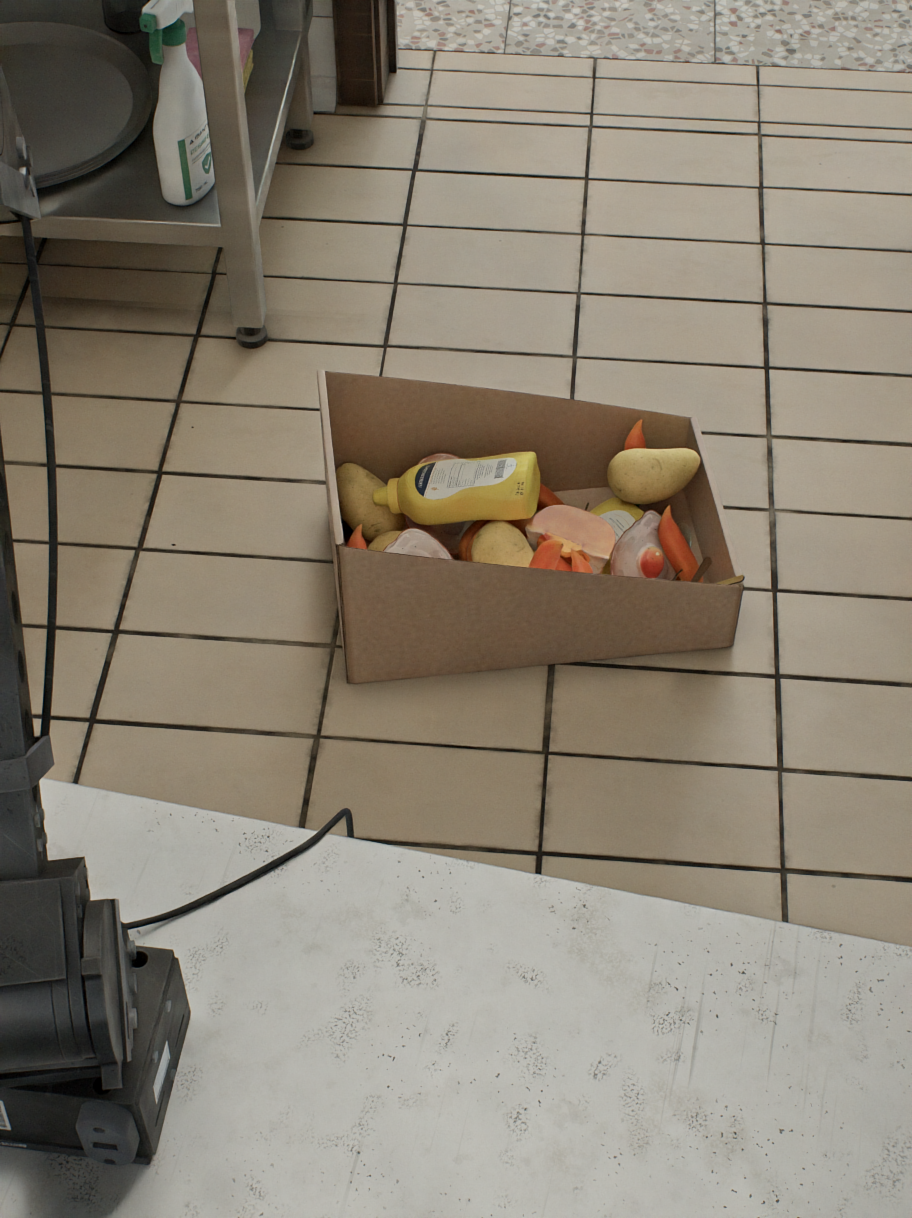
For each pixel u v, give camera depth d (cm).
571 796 196.0
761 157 270.1
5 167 73.7
